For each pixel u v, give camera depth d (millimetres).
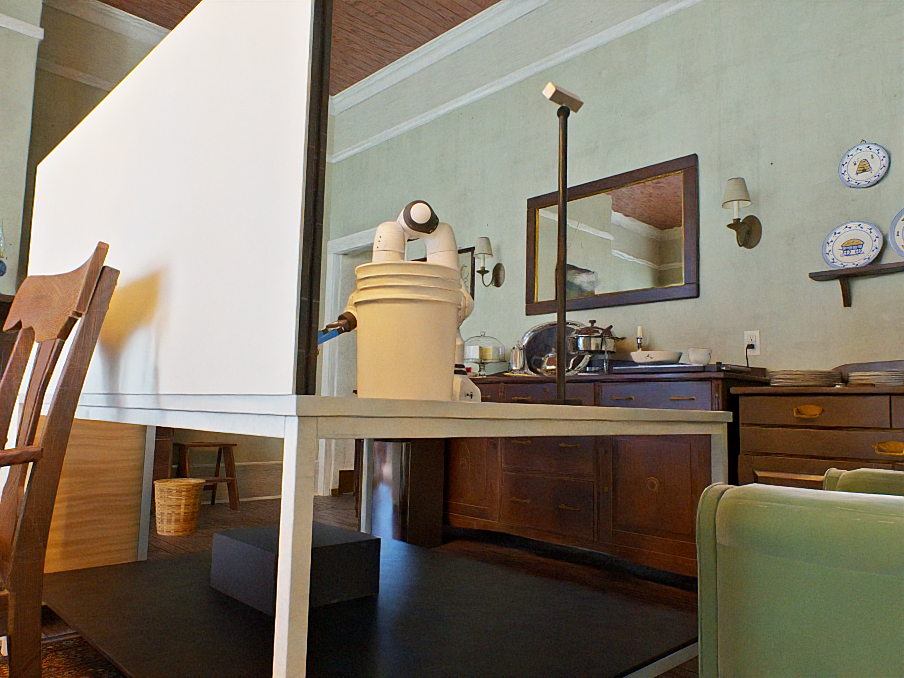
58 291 1338
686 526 2720
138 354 1242
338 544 1763
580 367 3712
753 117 3185
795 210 3009
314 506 4914
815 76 2997
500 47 4477
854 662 915
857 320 2790
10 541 1189
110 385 1343
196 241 1091
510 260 4243
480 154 4527
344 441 5601
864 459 2324
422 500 3473
